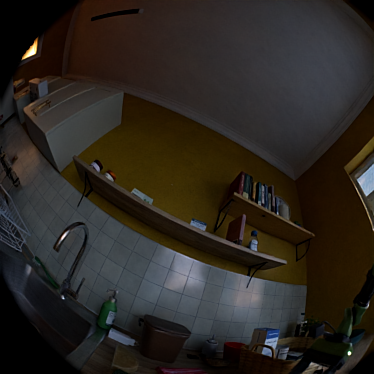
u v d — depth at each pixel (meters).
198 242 0.660
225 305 0.574
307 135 1.382
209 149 1.313
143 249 0.600
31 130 0.347
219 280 0.657
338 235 0.808
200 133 1.421
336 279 0.612
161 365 0.157
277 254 0.923
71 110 0.486
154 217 0.595
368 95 0.663
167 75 1.270
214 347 0.336
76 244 0.428
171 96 1.462
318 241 0.984
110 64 1.136
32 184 0.369
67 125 0.465
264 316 0.581
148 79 1.322
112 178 0.641
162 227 0.649
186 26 0.801
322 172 1.296
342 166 1.023
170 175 0.950
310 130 1.328
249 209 0.864
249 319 0.550
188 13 0.667
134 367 0.088
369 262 0.428
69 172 0.590
